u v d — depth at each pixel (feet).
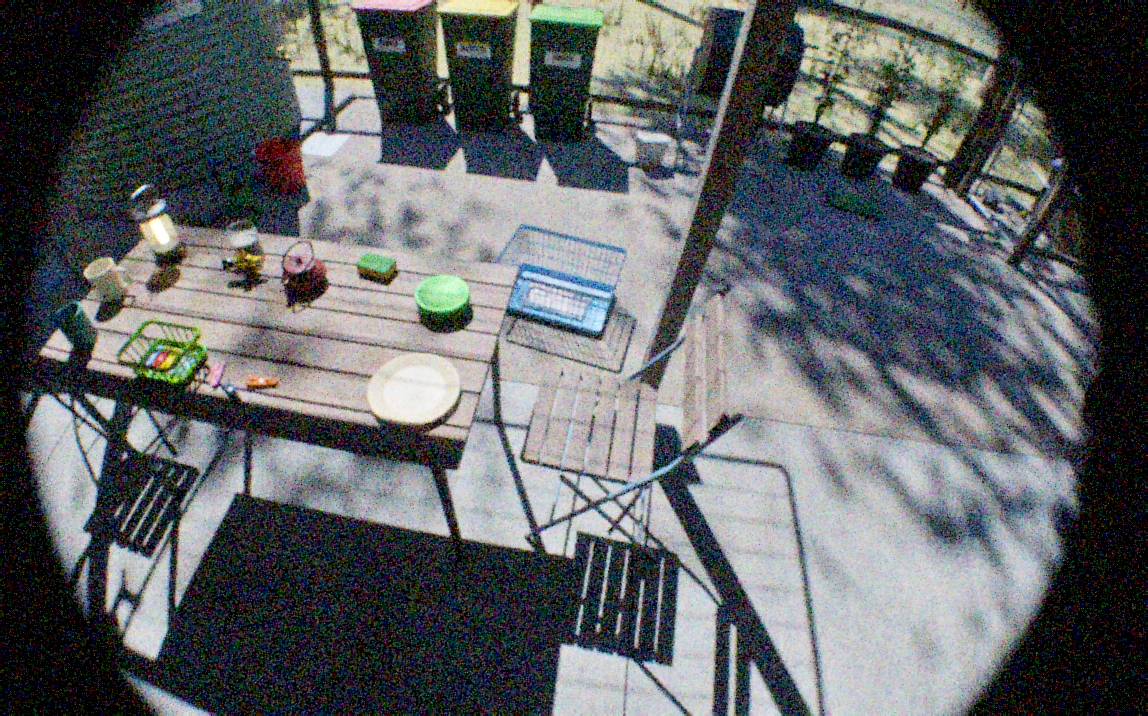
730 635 4.567
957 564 5.129
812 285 8.546
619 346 7.136
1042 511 5.622
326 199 9.249
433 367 3.501
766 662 4.402
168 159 8.504
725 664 4.381
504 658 4.308
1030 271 9.885
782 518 5.463
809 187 11.218
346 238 8.425
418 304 3.780
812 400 6.712
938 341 7.823
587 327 7.340
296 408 3.204
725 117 3.258
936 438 6.397
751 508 5.528
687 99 10.538
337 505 5.169
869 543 5.293
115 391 3.140
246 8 8.307
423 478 5.480
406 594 4.619
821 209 10.528
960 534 5.397
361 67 14.910
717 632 4.583
